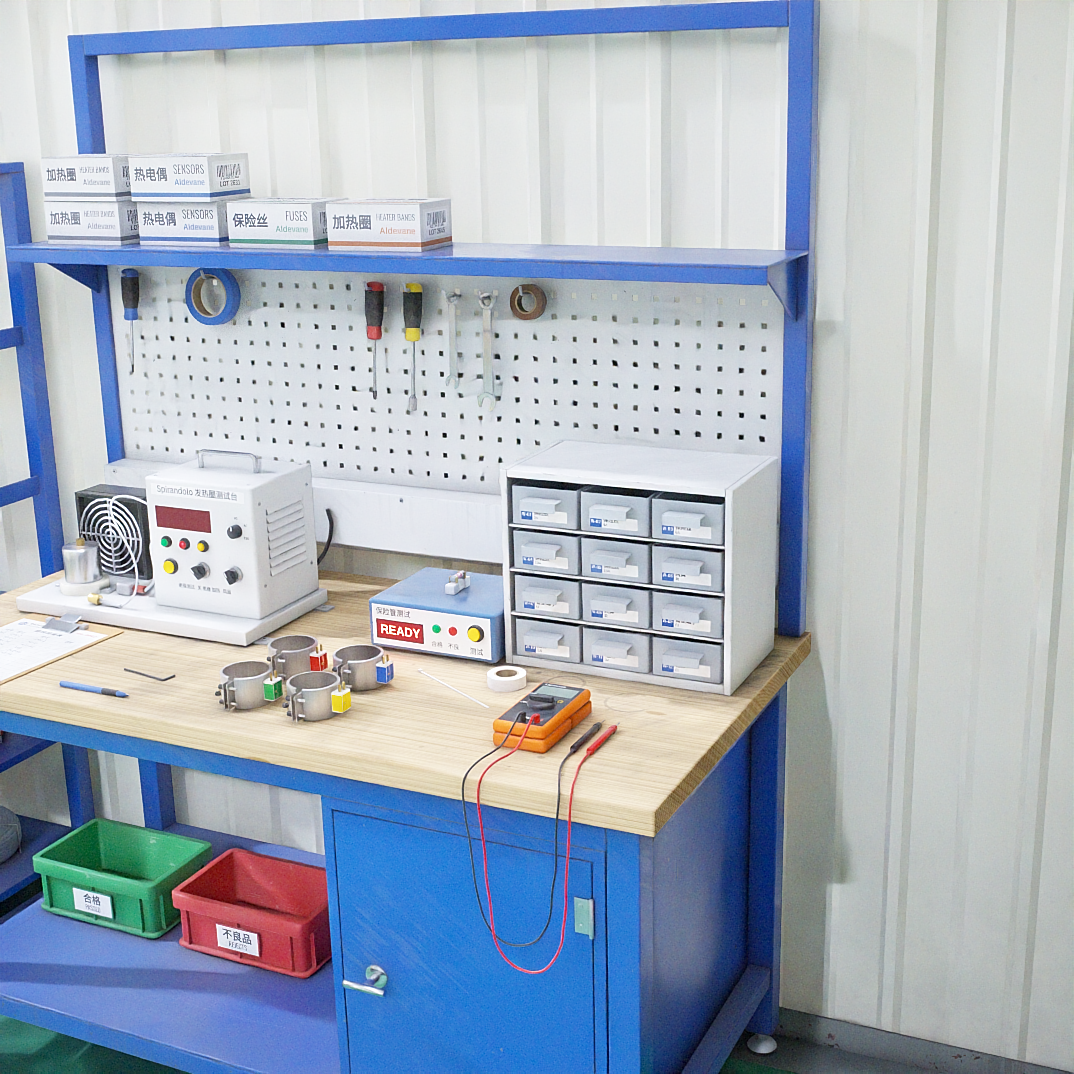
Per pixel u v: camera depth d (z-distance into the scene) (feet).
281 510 8.994
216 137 9.723
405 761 7.230
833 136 8.138
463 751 7.325
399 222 8.500
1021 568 8.297
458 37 8.663
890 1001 9.246
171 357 10.145
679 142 8.504
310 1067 8.349
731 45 8.244
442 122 9.086
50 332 10.785
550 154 8.847
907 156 8.002
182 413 10.224
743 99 8.291
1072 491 8.078
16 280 10.419
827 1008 9.491
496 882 7.286
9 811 11.533
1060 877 8.645
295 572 9.188
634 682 8.123
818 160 8.204
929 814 8.888
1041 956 8.814
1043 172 7.736
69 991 9.109
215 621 8.916
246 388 9.949
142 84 9.923
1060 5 7.504
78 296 10.595
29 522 11.335
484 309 8.944
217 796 11.229
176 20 9.690
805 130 7.971
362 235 8.610
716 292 8.436
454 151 9.101
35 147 10.360
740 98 8.297
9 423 11.170
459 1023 7.608
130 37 9.604
